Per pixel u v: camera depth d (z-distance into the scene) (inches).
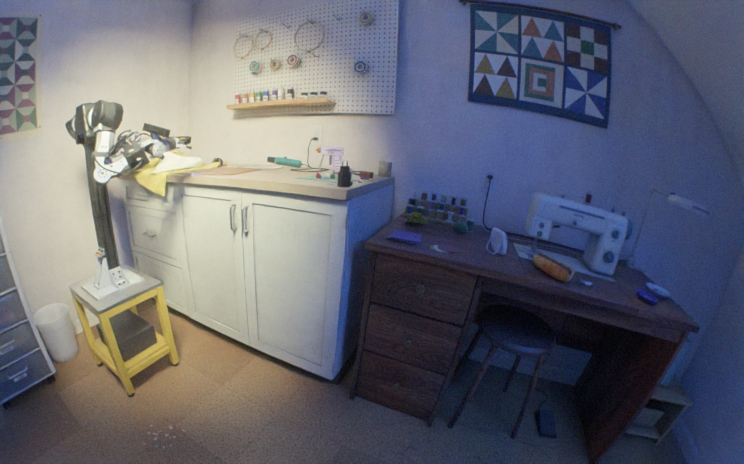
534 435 38.88
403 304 39.25
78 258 58.54
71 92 46.15
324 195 37.47
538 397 46.75
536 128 39.63
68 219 54.38
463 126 46.18
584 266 33.18
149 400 46.27
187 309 64.22
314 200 39.46
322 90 55.11
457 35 40.17
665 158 27.43
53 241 52.18
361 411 47.49
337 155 51.47
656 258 33.07
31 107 39.74
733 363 18.21
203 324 68.45
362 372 46.68
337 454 39.63
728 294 22.69
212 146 75.93
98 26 44.69
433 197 51.02
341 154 51.16
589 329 42.42
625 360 31.55
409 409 45.85
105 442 36.59
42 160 45.60
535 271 30.83
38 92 39.84
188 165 56.16
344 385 53.27
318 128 59.85
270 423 44.69
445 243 38.68
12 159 39.78
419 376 41.59
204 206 50.73
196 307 62.34
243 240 48.26
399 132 52.38
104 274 43.82
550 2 29.06
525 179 43.67
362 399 50.03
